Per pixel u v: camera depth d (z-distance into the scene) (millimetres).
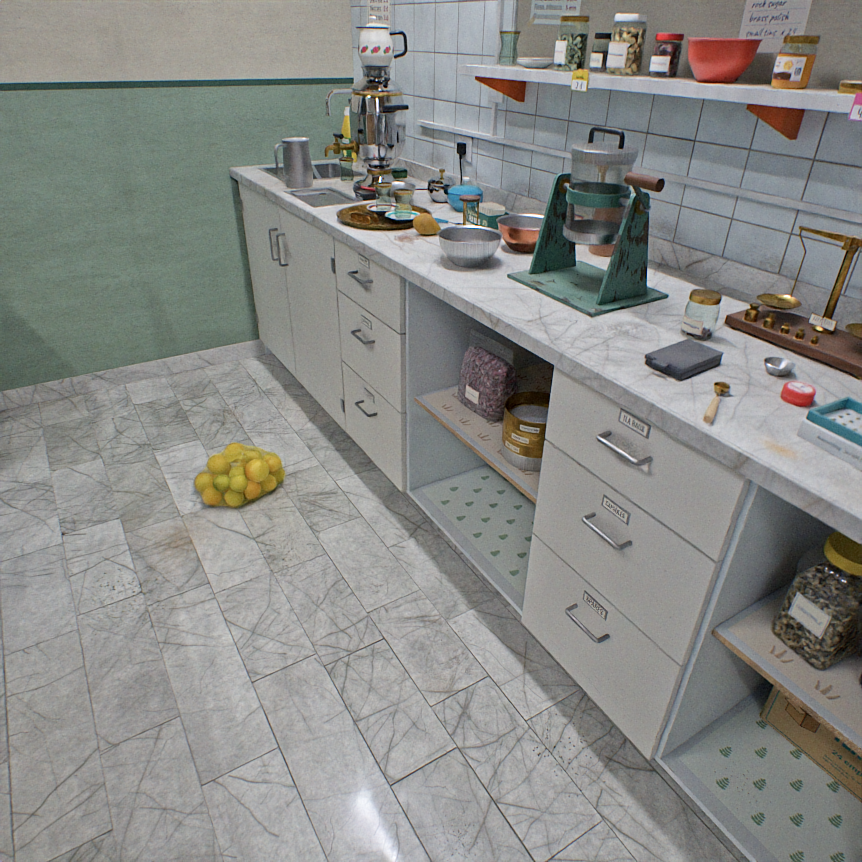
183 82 2543
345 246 2010
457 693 1605
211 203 2808
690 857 1292
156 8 2391
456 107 2285
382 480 2364
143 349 2946
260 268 2875
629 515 1210
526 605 1636
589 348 1222
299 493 2289
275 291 2773
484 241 1698
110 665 1658
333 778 1417
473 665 1676
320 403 2649
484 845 1305
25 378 2742
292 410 2790
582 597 1415
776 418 1007
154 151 2602
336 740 1493
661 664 1247
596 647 1420
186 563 1979
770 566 1168
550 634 1573
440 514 2045
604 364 1164
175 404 2818
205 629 1763
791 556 1202
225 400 2855
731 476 989
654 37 1557
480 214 1952
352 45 2803
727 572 1073
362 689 1610
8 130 2330
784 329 1227
